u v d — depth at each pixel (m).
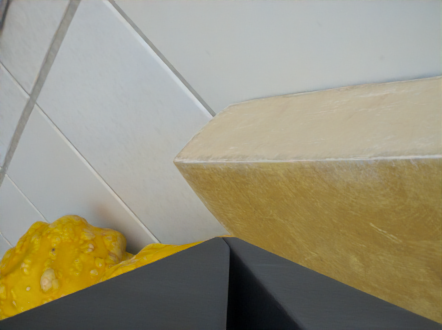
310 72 0.186
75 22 0.247
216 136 0.198
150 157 0.271
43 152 0.340
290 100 0.191
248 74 0.203
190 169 0.197
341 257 0.174
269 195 0.177
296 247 0.185
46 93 0.298
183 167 0.199
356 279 0.176
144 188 0.291
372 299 0.057
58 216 0.382
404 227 0.149
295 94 0.192
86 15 0.240
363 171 0.146
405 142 0.140
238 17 0.191
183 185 0.268
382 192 0.146
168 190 0.278
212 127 0.206
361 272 0.172
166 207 0.288
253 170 0.175
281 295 0.056
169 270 0.060
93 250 0.304
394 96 0.159
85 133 0.296
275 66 0.193
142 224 0.317
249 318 0.063
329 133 0.162
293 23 0.179
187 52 0.216
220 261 0.066
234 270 0.071
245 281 0.066
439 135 0.135
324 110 0.173
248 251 0.071
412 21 0.154
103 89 0.263
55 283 0.288
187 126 0.241
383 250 0.159
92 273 0.298
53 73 0.282
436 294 0.156
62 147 0.321
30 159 0.358
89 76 0.264
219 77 0.213
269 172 0.170
